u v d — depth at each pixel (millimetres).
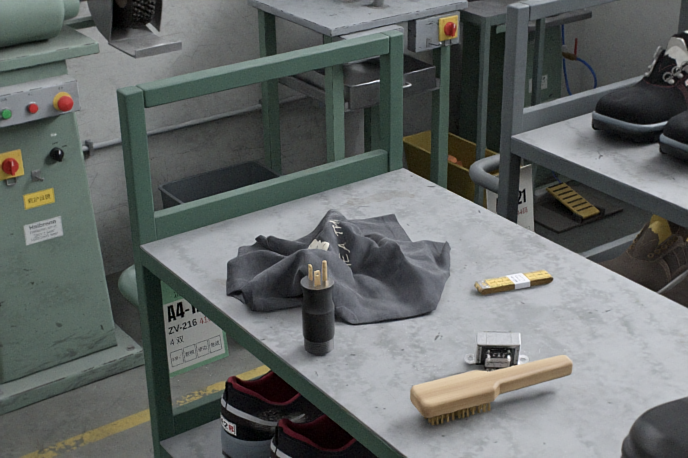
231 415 1484
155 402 1561
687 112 1675
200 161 3817
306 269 1285
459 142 4035
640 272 1874
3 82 2797
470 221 1506
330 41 3266
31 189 2937
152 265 1440
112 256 3747
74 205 3024
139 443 2928
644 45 4438
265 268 1363
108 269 3755
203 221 1505
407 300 1309
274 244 1391
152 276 1485
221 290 1346
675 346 1220
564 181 4319
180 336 1687
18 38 2798
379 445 1090
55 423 3013
